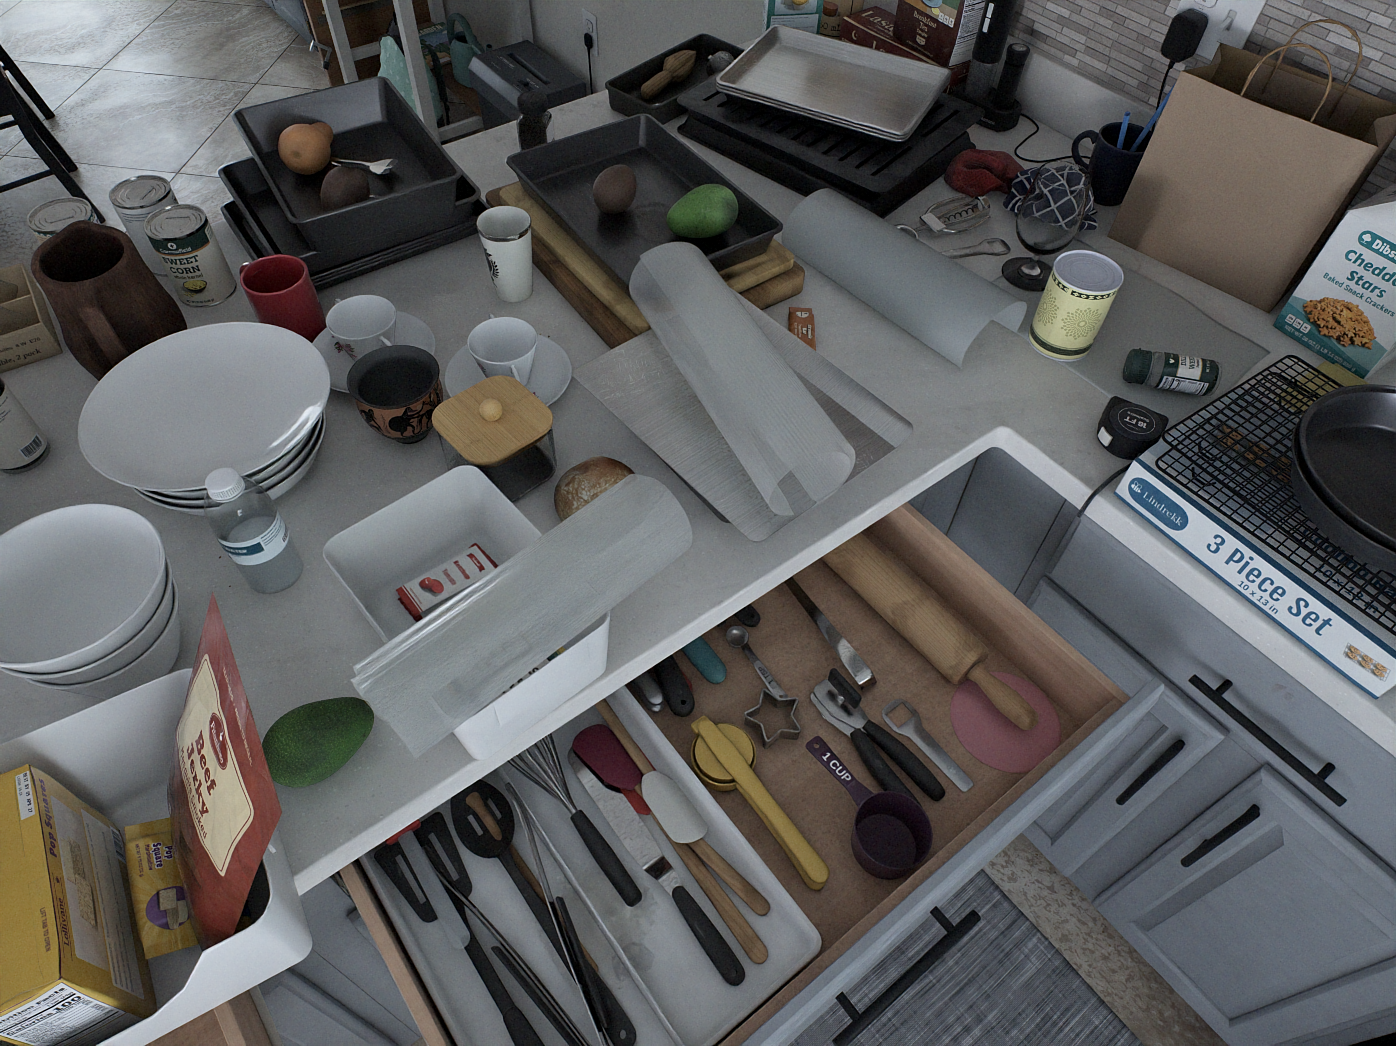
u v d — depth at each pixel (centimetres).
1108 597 117.4
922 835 97.6
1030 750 106.5
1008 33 152.9
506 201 135.0
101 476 106.9
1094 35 148.6
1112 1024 156.0
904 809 99.2
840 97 150.7
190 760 69.1
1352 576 93.2
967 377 121.2
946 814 101.8
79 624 86.7
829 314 128.4
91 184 300.4
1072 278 116.4
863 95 151.3
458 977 90.0
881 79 154.8
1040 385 120.6
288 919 69.3
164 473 95.2
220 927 69.9
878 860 98.3
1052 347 122.4
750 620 115.0
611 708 107.2
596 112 160.4
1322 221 119.9
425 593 95.6
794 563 103.0
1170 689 117.4
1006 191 145.7
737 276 125.4
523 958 91.2
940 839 100.1
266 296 113.3
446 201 124.6
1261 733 103.5
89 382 116.3
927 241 139.5
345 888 95.5
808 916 94.8
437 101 305.0
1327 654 95.1
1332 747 100.6
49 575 86.2
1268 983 127.7
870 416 105.8
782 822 96.8
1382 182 126.0
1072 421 116.6
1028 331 126.6
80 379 116.6
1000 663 113.8
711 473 100.3
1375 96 122.2
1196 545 102.4
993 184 145.1
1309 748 103.1
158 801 83.2
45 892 64.0
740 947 92.4
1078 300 115.8
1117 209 146.1
